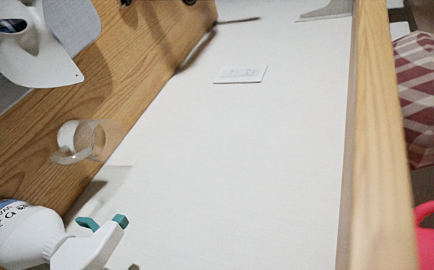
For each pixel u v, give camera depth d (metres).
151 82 0.643
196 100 0.606
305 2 0.832
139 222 0.410
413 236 0.107
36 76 0.337
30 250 0.292
